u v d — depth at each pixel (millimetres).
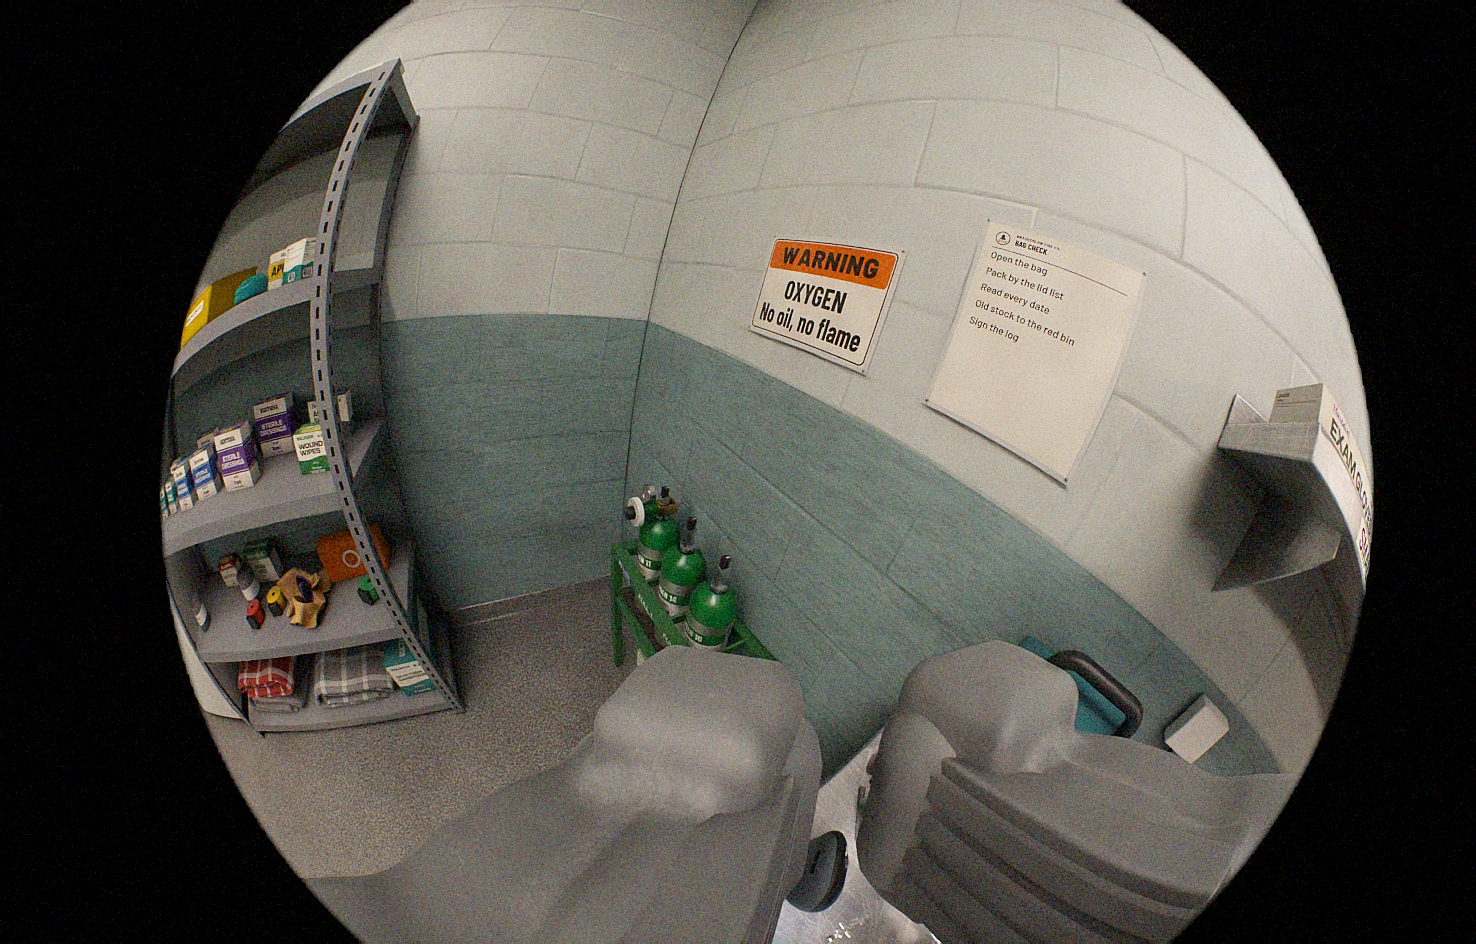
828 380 604
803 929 183
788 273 617
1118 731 206
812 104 477
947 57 252
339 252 316
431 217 473
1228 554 177
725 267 763
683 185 852
